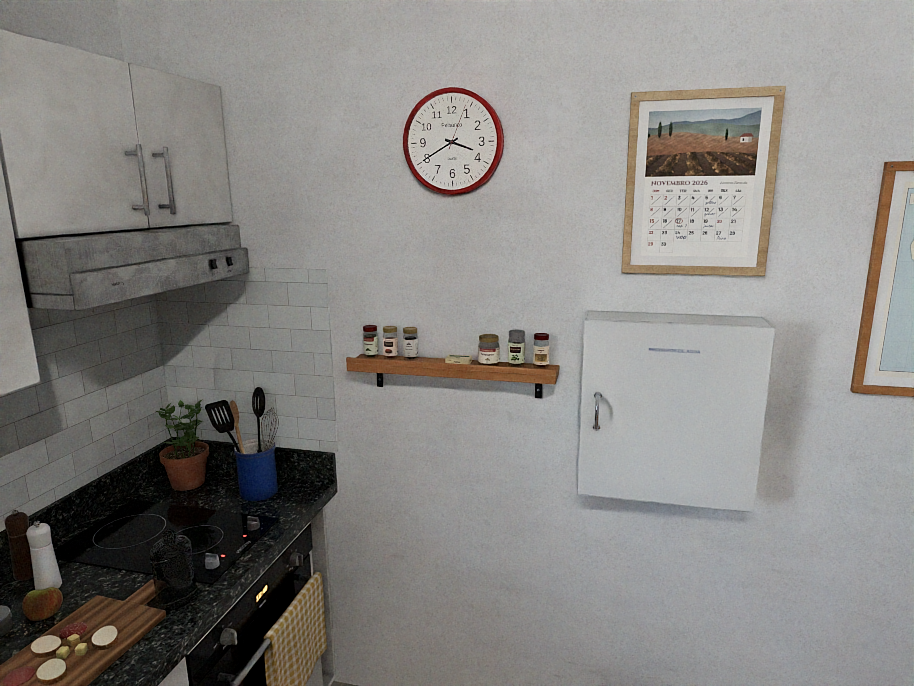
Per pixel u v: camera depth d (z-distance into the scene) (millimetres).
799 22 1460
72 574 1563
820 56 1466
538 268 1743
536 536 1942
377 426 1985
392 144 1760
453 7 1635
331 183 1830
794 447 1691
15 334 1242
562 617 1987
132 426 1995
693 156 1571
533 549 1955
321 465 2043
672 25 1524
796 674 1843
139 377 2014
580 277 1721
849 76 1461
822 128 1499
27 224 1255
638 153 1600
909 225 1493
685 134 1563
